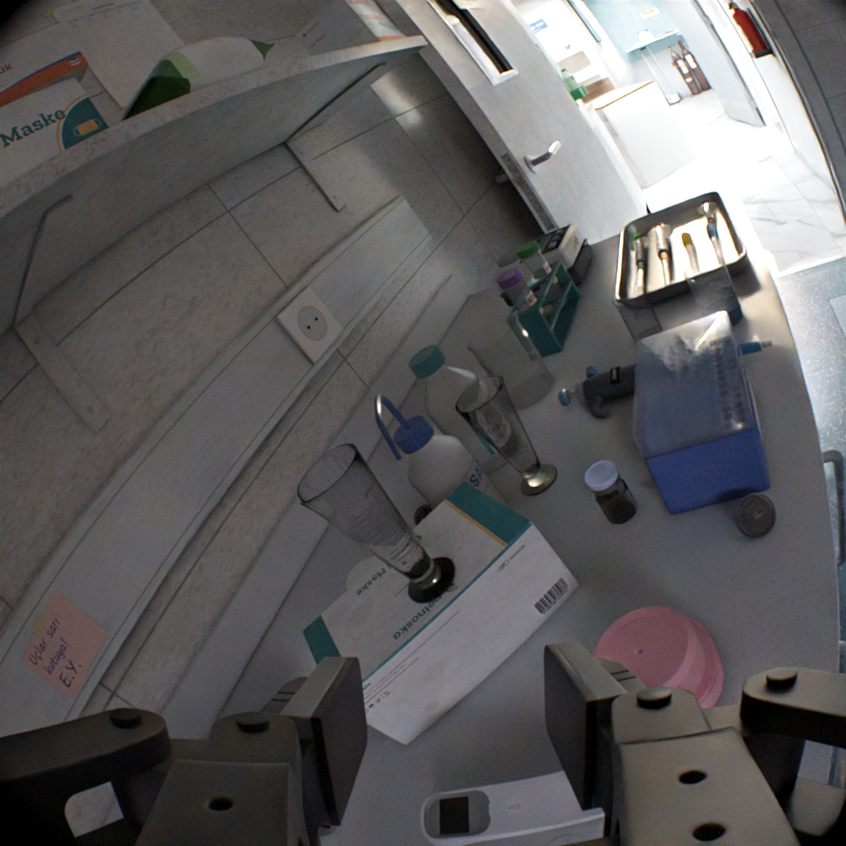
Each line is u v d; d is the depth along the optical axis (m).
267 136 0.698
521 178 1.189
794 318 1.736
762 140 3.307
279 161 0.821
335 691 0.079
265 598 0.613
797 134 2.417
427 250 1.089
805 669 0.055
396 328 0.955
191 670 0.507
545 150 1.338
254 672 0.546
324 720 0.069
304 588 0.631
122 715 0.054
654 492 0.425
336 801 0.066
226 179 0.727
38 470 0.444
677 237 0.761
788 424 0.376
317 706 0.072
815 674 0.052
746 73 3.258
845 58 1.155
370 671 0.334
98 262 0.545
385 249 0.905
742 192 2.825
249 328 0.666
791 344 0.437
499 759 0.310
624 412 0.532
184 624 0.535
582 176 1.529
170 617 0.524
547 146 1.362
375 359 0.895
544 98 1.505
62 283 0.501
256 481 0.668
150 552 0.487
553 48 4.274
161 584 0.529
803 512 0.310
